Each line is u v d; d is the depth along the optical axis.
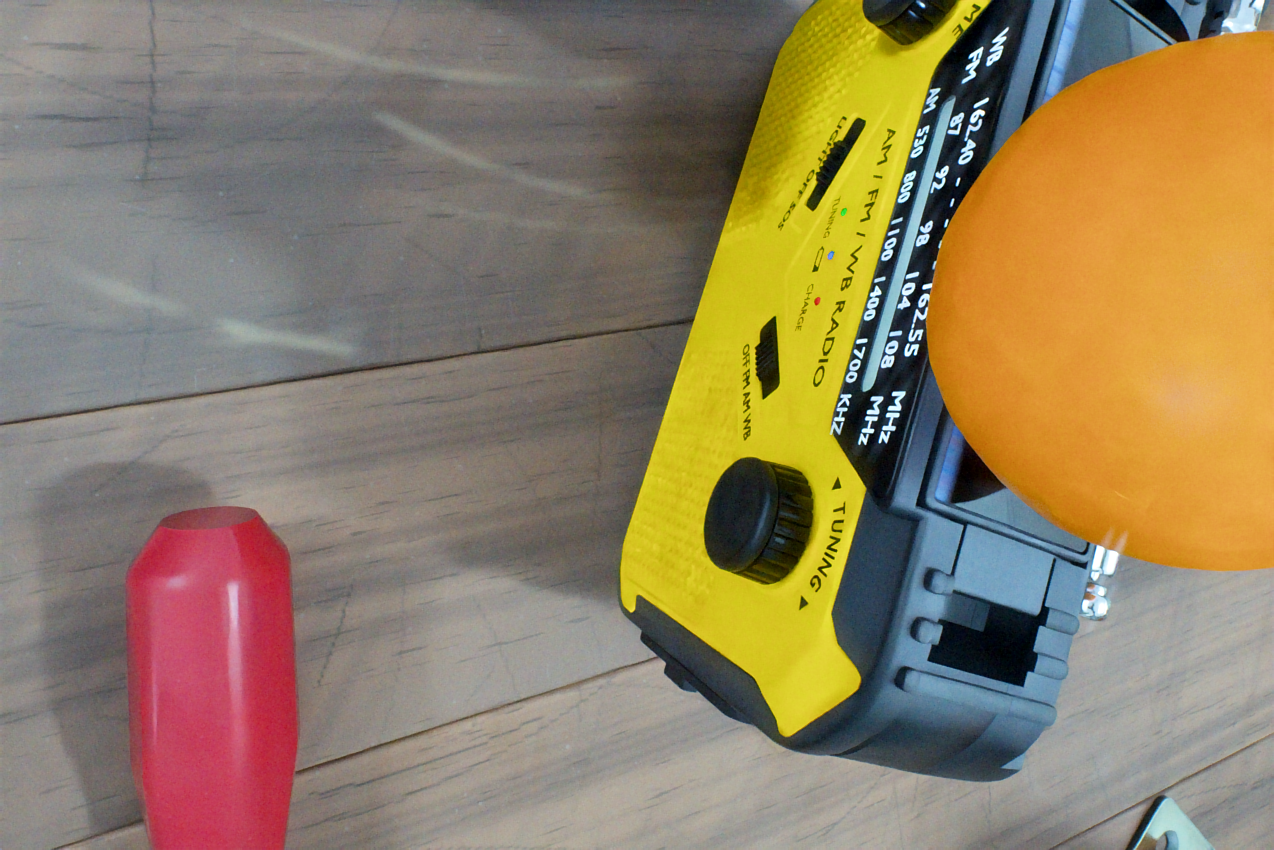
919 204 0.119
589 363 0.188
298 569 0.165
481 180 0.178
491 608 0.181
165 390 0.156
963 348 0.080
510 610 0.182
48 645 0.149
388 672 0.172
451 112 0.176
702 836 0.202
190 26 0.156
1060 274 0.070
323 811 0.168
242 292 0.161
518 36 0.181
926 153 0.120
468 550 0.178
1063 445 0.073
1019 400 0.075
